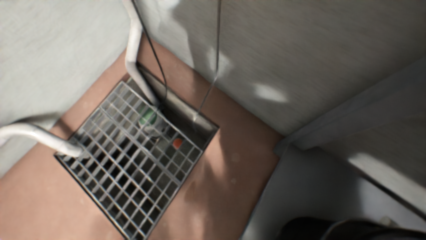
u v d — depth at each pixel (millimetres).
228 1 414
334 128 359
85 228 646
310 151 524
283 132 706
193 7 515
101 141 917
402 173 451
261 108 684
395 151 415
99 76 843
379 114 271
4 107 607
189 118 974
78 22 656
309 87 442
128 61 708
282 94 534
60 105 763
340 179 498
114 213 685
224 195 661
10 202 685
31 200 684
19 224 661
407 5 234
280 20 362
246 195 658
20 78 601
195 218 641
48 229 651
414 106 232
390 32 263
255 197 654
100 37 757
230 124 745
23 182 706
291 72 445
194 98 788
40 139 646
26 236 647
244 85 643
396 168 451
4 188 702
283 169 512
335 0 276
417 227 459
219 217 639
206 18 511
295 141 511
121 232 646
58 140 671
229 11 434
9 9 503
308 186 495
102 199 691
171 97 875
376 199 480
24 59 583
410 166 419
